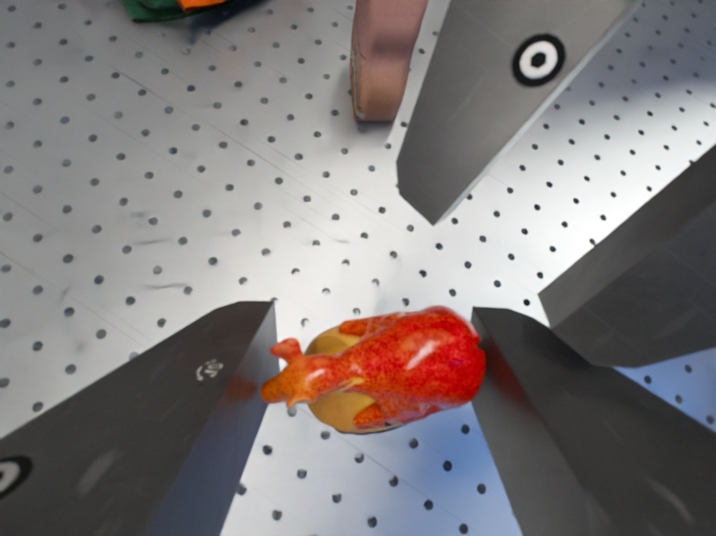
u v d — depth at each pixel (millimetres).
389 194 261
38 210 229
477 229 262
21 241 223
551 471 54
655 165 299
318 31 294
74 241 226
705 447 53
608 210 279
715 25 352
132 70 264
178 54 272
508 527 211
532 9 57
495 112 62
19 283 216
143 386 63
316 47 289
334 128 271
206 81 269
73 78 257
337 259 243
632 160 295
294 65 282
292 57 284
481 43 61
